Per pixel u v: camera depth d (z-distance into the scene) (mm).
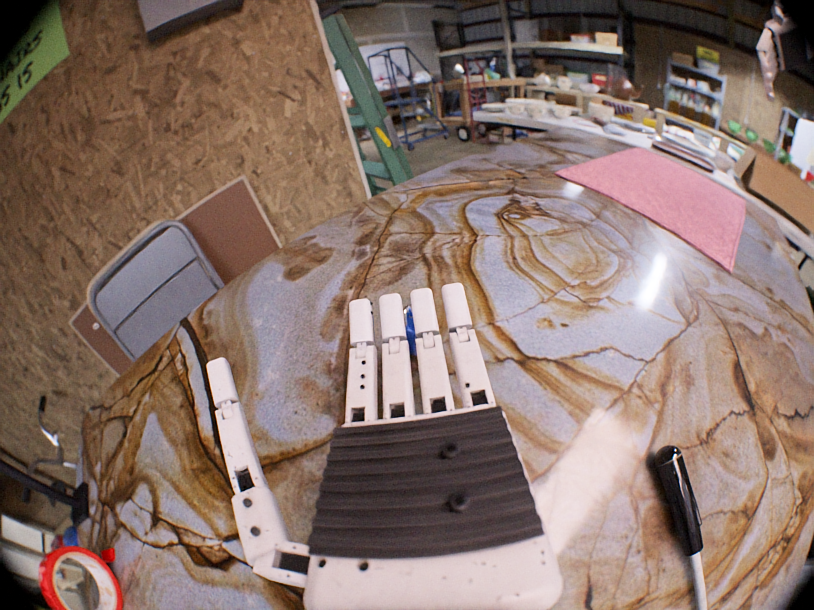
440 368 136
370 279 312
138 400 247
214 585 104
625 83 805
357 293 299
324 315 286
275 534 67
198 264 639
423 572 52
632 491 117
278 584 112
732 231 248
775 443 70
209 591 98
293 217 907
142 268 540
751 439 90
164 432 210
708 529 70
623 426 150
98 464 175
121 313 522
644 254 259
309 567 57
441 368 136
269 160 735
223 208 681
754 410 102
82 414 534
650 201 333
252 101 581
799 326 107
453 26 4773
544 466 150
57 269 350
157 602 73
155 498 154
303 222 944
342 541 60
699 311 188
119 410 239
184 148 528
